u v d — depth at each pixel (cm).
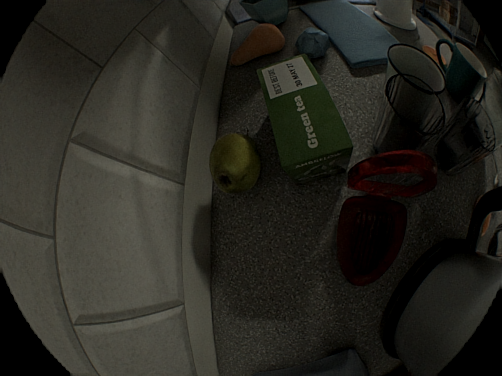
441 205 13.2
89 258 8.4
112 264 10.4
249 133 27.1
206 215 25.7
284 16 30.6
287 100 17.2
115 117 12.4
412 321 7.2
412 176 16.2
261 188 24.0
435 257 10.9
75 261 7.1
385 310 12.6
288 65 18.5
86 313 5.8
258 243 22.2
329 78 24.2
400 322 9.0
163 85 18.2
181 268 18.2
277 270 20.2
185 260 20.1
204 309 20.8
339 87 23.2
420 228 14.2
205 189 26.2
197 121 25.7
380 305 13.5
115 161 12.5
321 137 14.9
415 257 13.5
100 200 10.7
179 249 18.6
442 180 13.8
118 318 8.5
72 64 6.6
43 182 5.6
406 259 14.0
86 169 9.6
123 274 11.1
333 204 19.9
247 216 23.7
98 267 9.0
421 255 13.1
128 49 12.4
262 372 14.7
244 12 42.4
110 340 6.3
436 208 13.6
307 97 16.4
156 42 16.0
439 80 10.6
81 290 6.5
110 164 12.0
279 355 15.8
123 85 12.8
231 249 23.3
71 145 8.2
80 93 8.4
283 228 21.5
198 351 16.3
